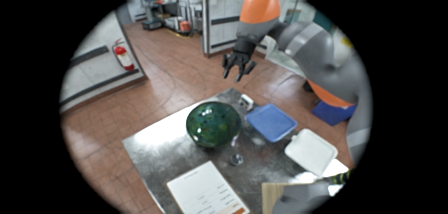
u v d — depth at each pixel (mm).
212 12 2052
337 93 334
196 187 513
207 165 575
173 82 2280
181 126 709
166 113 1835
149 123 1719
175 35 3739
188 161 588
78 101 1752
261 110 674
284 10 1989
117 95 2052
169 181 526
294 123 619
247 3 381
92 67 1584
